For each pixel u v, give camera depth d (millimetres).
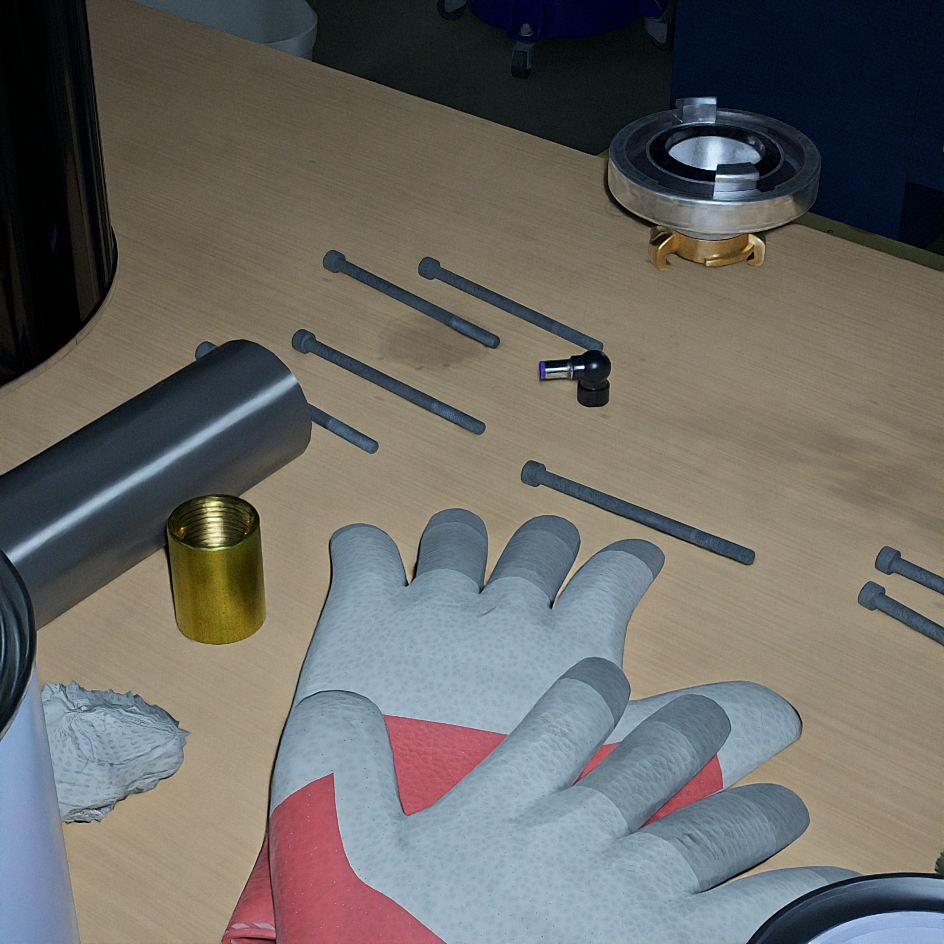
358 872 589
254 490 809
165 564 770
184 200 1011
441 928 575
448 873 582
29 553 703
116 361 888
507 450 833
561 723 626
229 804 665
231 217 997
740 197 893
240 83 1125
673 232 945
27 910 498
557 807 598
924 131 2523
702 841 599
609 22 3227
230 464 768
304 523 791
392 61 3275
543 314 923
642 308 927
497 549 779
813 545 782
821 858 647
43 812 502
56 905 519
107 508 726
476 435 842
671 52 3311
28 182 831
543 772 610
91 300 905
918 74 2490
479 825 593
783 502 805
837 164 2625
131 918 625
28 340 863
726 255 941
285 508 799
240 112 1095
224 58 1152
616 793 604
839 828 658
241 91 1116
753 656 728
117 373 880
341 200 1012
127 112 1094
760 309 927
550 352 896
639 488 812
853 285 946
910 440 841
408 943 575
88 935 619
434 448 834
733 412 857
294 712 643
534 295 937
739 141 945
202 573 708
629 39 3353
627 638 736
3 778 471
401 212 1002
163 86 1121
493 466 824
